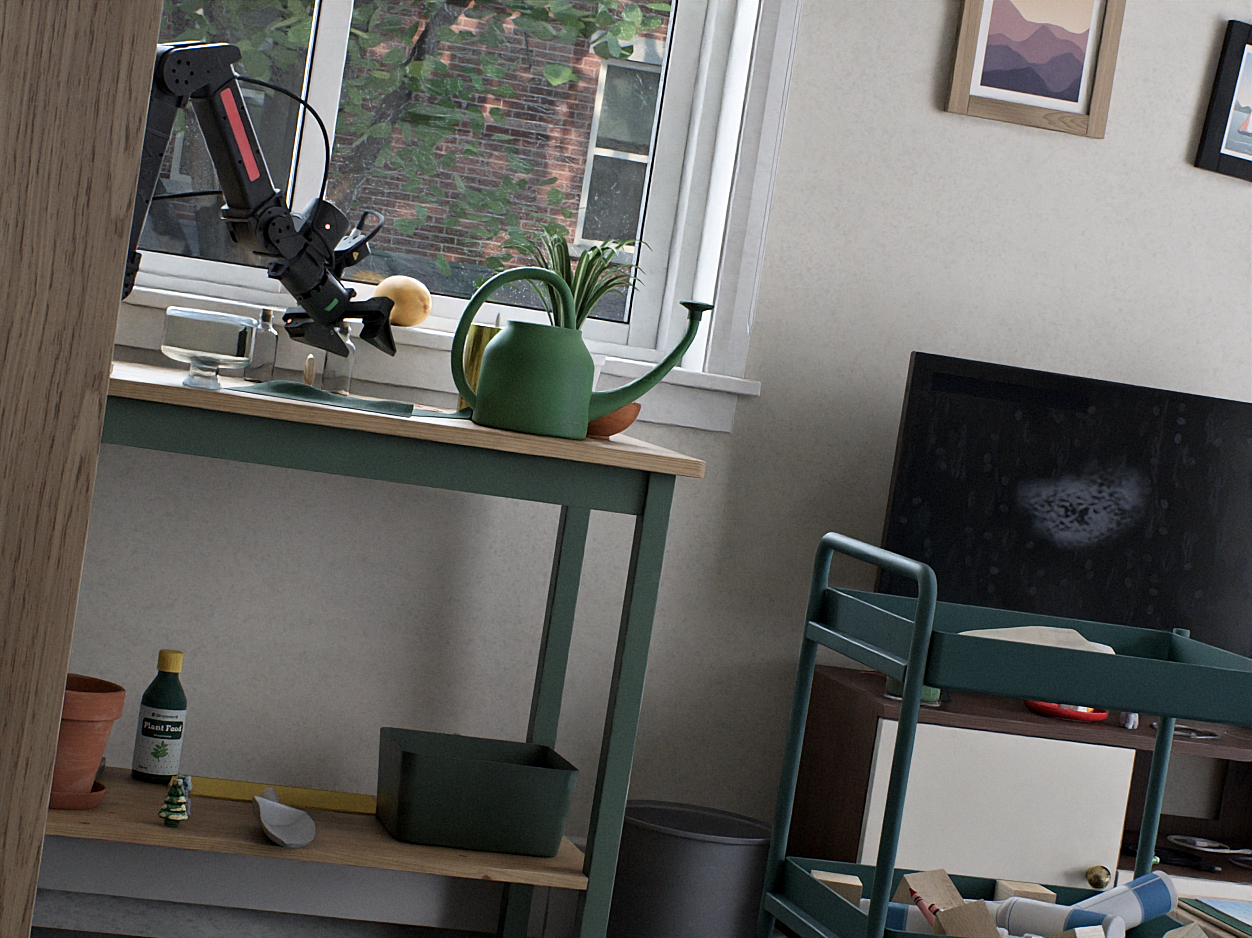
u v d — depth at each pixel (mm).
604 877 4004
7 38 1940
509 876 3972
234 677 4407
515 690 4511
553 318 4640
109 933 4384
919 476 4409
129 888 4330
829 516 4606
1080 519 4477
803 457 4588
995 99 4588
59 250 1959
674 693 4571
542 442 3901
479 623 4489
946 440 4415
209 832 3910
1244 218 4728
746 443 4564
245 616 4403
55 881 4303
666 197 4667
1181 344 4721
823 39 4538
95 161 1960
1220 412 4516
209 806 4088
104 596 4351
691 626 4568
